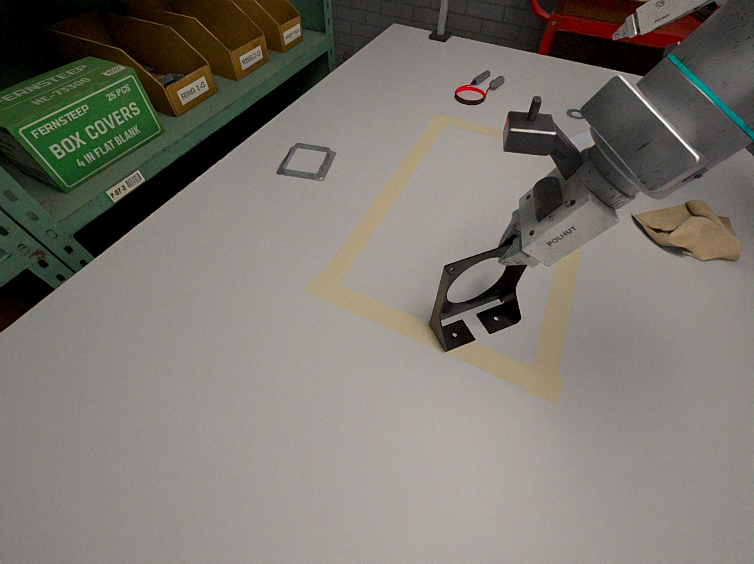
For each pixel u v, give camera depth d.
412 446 0.420
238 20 0.847
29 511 0.372
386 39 1.134
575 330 0.520
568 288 0.565
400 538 0.367
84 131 0.573
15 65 0.757
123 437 0.417
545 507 0.387
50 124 0.529
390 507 0.383
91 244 1.013
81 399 0.441
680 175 0.258
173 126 0.711
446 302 0.483
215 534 0.365
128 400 0.442
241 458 0.407
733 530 0.379
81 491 0.384
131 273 0.558
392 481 0.398
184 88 0.718
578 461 0.415
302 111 0.860
